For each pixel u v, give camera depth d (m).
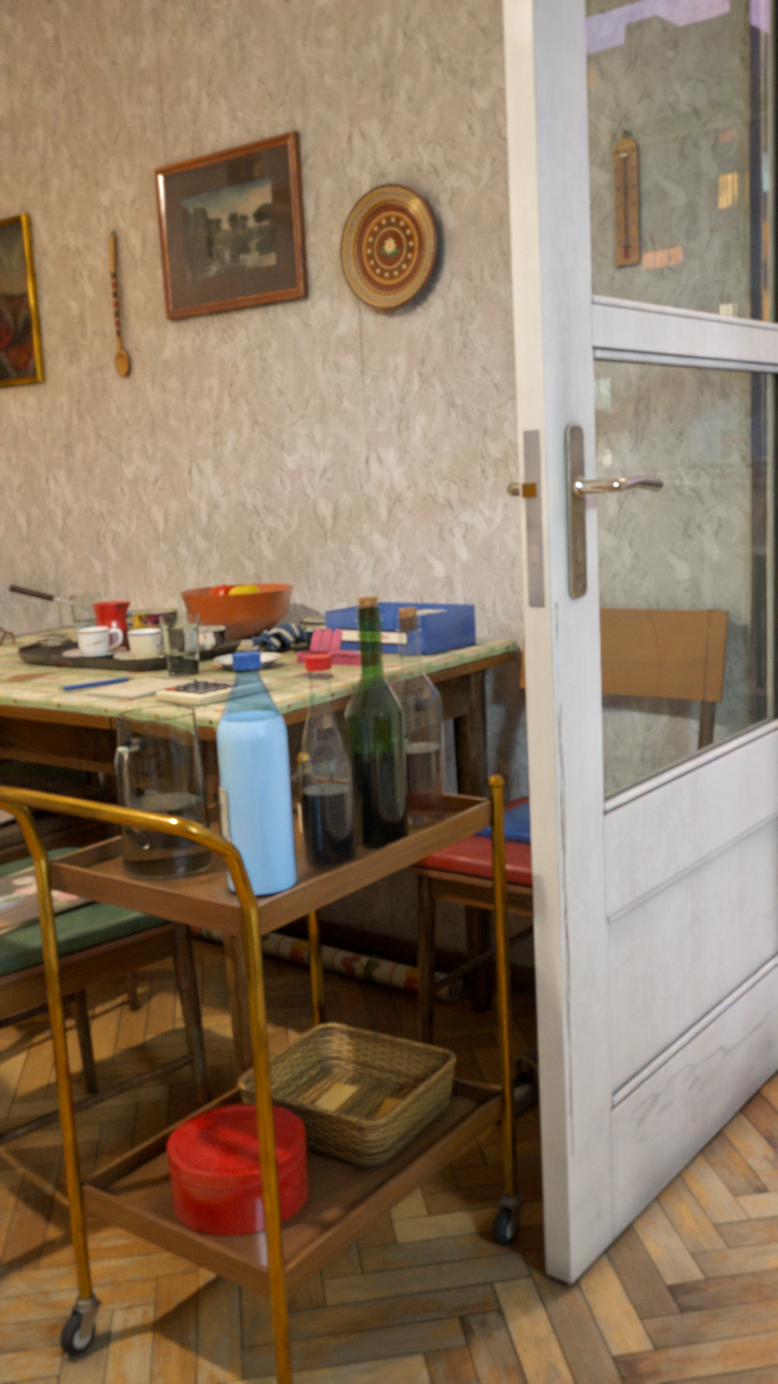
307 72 2.522
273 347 2.695
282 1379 1.354
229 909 1.294
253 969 1.274
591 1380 1.473
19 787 2.478
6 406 3.271
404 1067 1.778
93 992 2.684
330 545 2.691
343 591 2.691
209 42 2.661
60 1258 1.760
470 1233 1.769
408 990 2.591
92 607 2.496
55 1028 1.500
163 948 1.881
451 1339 1.555
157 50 2.753
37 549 3.293
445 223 2.388
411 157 2.409
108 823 2.497
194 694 1.858
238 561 2.863
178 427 2.907
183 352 2.858
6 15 3.024
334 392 2.616
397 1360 1.523
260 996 1.281
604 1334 1.550
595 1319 1.578
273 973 2.737
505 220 2.311
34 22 2.970
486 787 2.425
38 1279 1.715
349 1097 1.730
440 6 2.318
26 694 2.038
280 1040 2.409
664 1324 1.562
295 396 2.681
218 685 1.919
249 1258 1.415
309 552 2.730
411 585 2.579
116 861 1.536
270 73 2.578
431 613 2.239
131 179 2.865
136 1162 1.616
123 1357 1.553
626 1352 1.516
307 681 2.023
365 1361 1.525
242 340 2.745
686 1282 1.641
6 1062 2.375
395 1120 1.588
